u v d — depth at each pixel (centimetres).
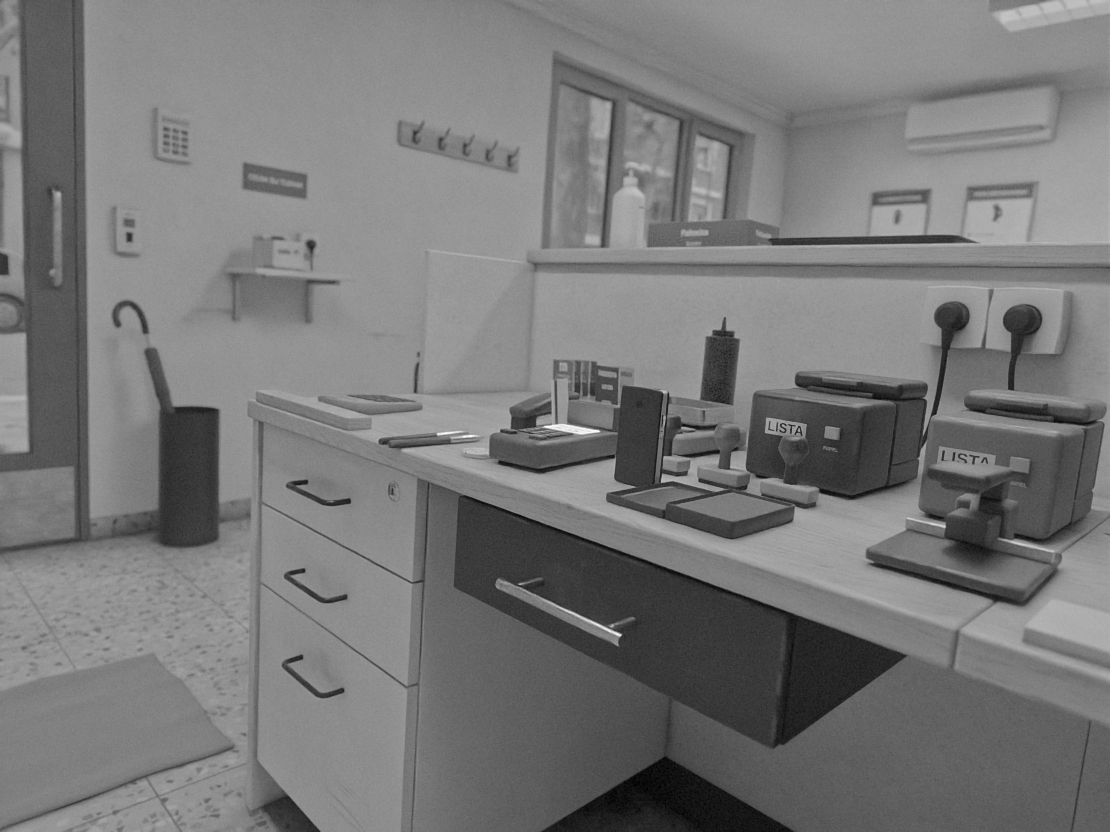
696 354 134.4
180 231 272.8
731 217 528.3
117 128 254.5
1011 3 329.1
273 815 132.8
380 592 99.8
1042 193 441.7
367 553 101.8
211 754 148.2
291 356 309.1
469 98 352.6
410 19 325.5
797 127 548.8
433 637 97.8
